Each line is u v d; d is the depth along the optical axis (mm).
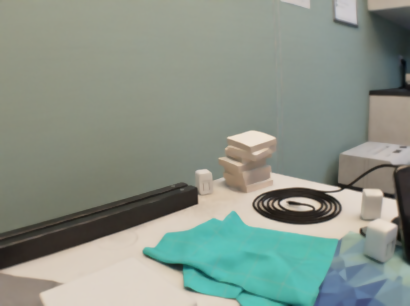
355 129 1632
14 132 597
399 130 1609
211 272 365
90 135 707
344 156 1403
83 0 649
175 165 877
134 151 788
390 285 314
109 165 748
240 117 1022
